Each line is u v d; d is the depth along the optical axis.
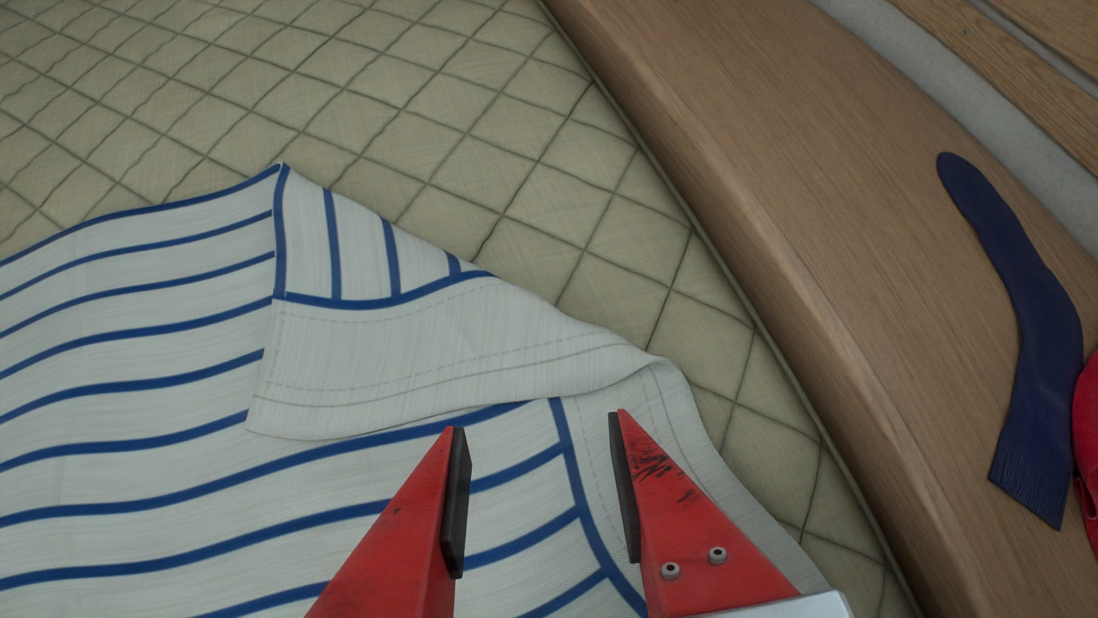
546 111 0.390
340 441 0.257
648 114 0.392
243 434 0.253
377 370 0.273
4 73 0.386
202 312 0.283
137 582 0.211
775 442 0.281
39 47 0.408
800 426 0.289
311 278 0.295
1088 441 0.284
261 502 0.238
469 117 0.380
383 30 0.427
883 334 0.331
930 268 0.362
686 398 0.279
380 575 0.089
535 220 0.340
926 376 0.318
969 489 0.283
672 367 0.276
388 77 0.394
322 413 0.260
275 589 0.220
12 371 0.252
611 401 0.278
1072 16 0.333
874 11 0.484
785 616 0.072
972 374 0.322
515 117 0.381
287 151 0.354
